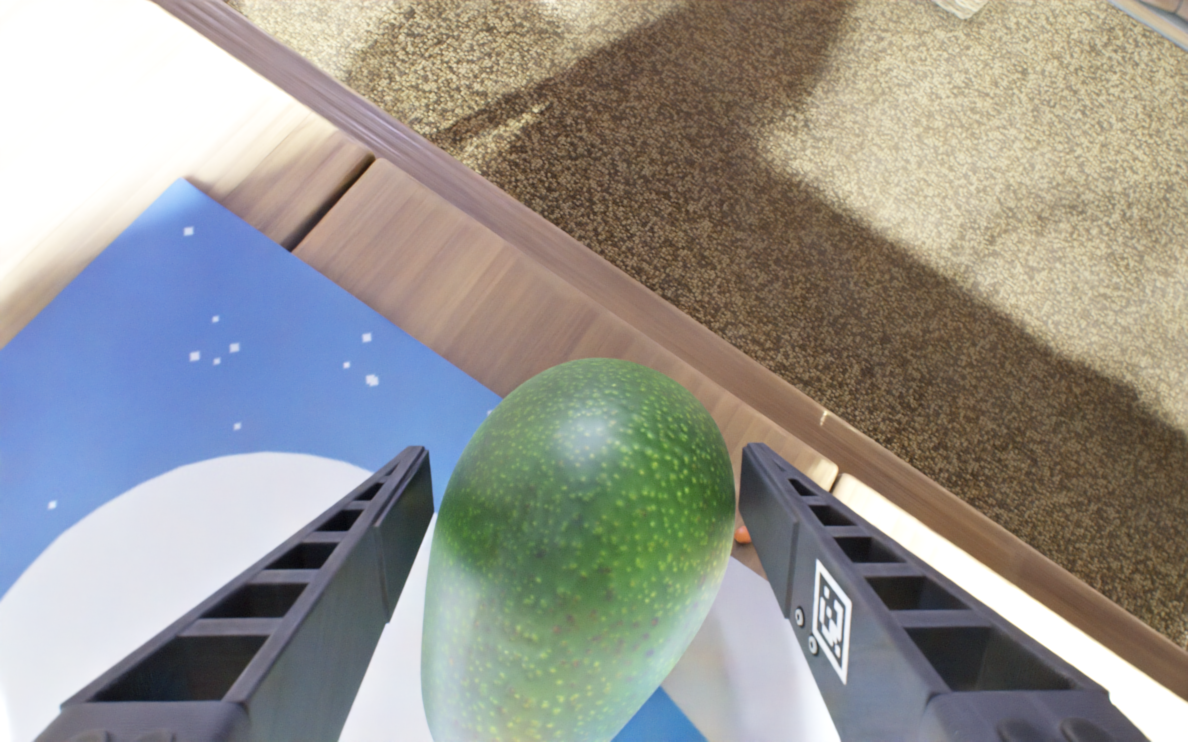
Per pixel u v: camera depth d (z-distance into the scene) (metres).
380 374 0.187
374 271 0.200
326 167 0.206
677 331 0.241
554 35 1.121
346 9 1.080
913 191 1.136
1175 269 1.168
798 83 1.163
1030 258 1.133
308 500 0.176
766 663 0.181
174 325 0.183
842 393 1.022
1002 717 0.063
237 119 0.207
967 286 1.102
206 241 0.190
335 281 0.198
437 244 0.205
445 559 0.128
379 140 0.245
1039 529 1.008
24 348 0.176
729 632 0.182
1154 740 0.195
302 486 0.177
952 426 1.032
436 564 0.132
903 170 1.145
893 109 1.176
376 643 0.106
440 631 0.126
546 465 0.122
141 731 0.062
